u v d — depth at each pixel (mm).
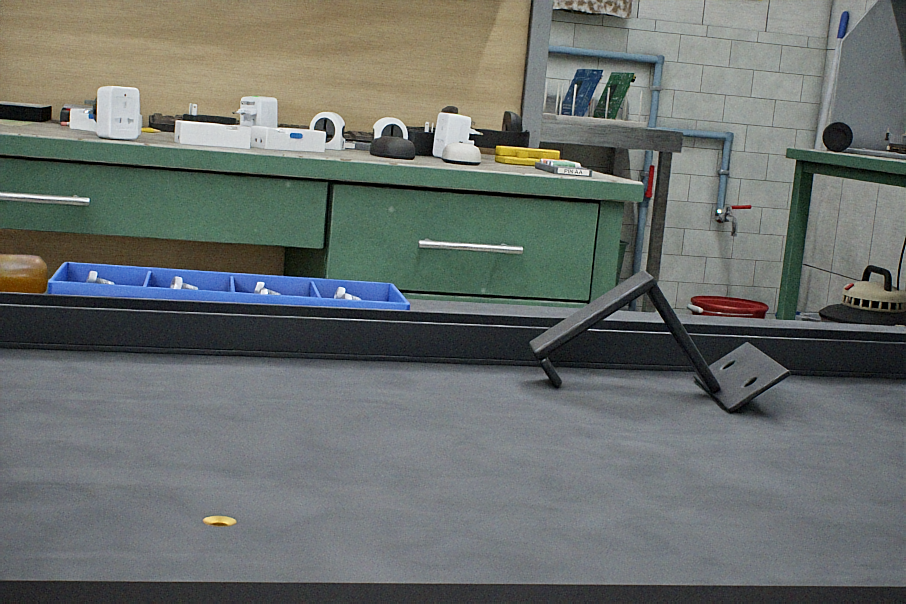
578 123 4384
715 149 5084
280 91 2602
